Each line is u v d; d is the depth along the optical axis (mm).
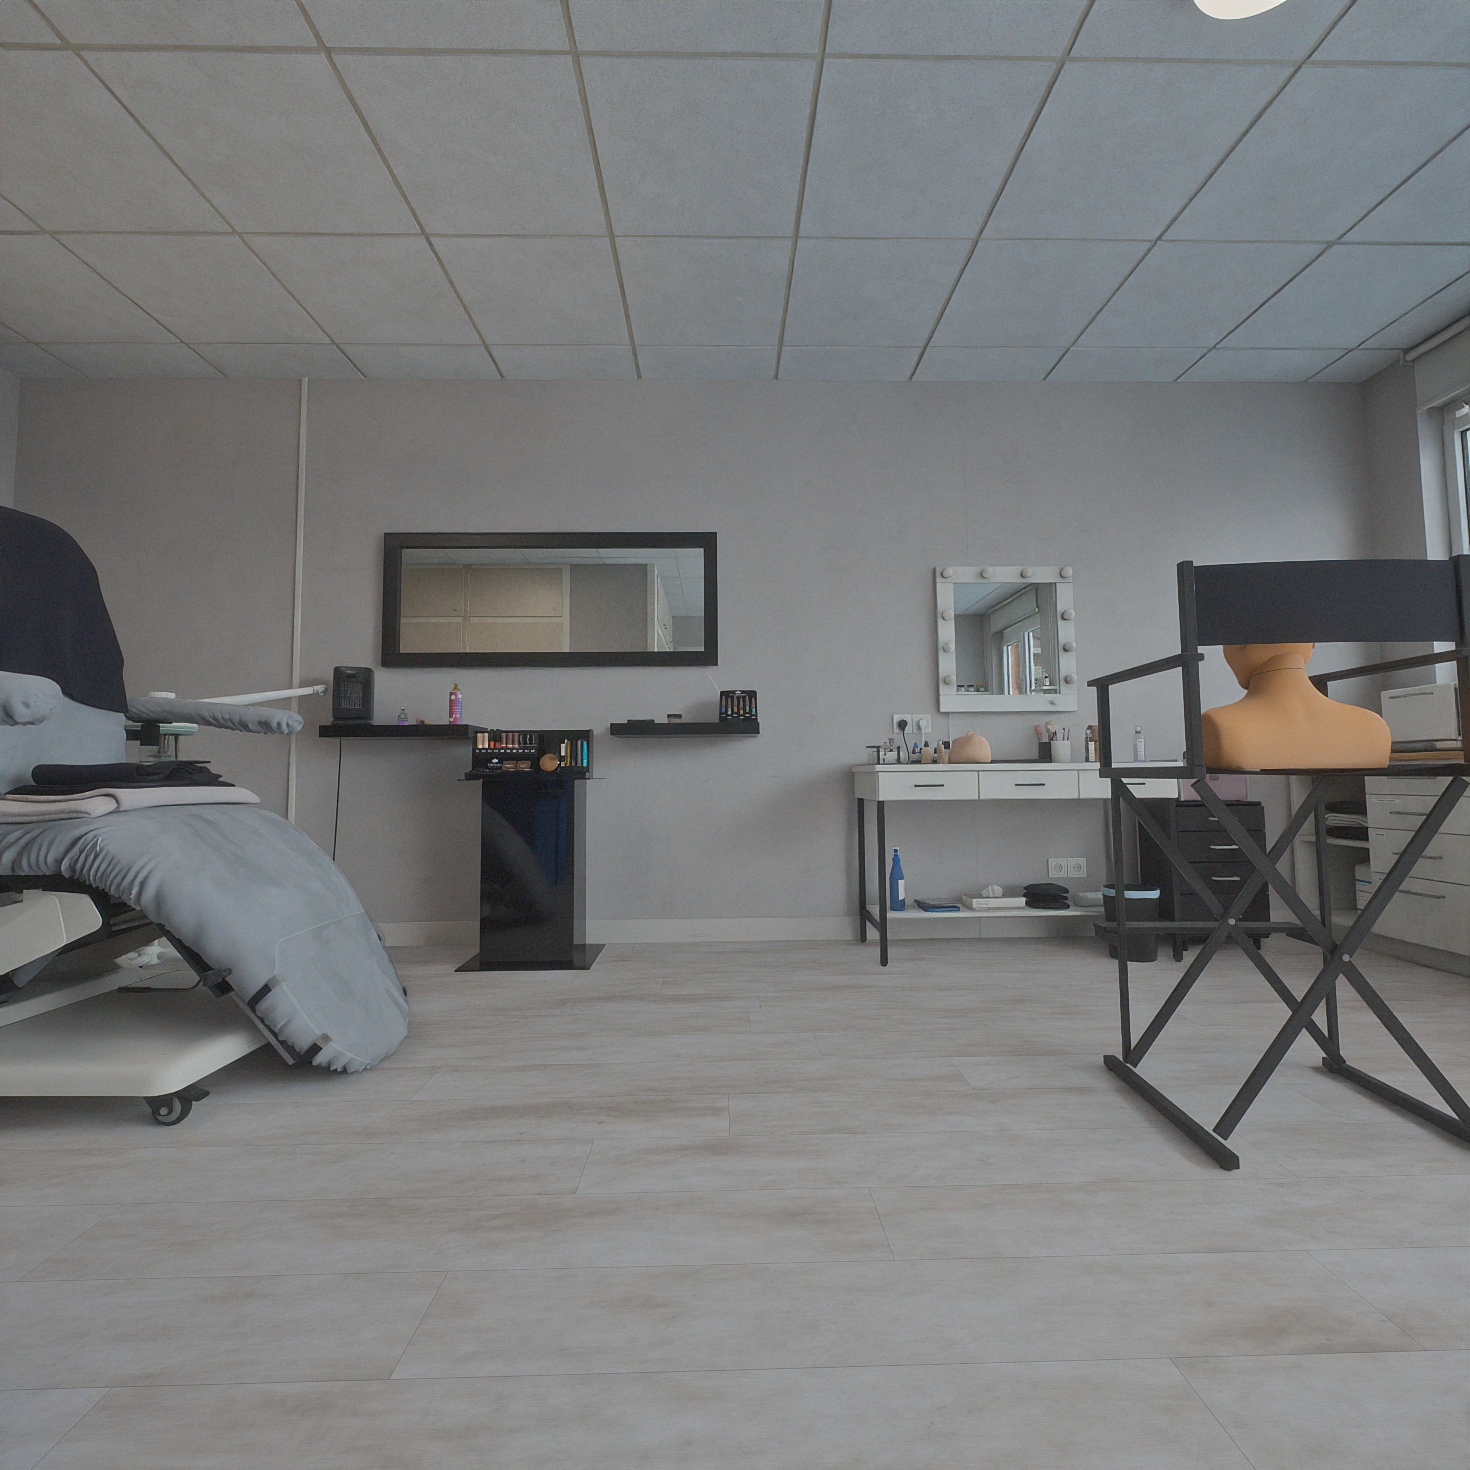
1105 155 2150
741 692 3165
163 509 3257
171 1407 840
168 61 1844
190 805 1925
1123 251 2547
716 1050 1916
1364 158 2169
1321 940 1395
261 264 2576
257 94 1935
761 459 3334
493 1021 2159
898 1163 1352
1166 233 2464
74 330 2939
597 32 1781
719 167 2180
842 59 1861
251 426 3291
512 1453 779
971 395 3376
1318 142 2112
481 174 2197
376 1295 1019
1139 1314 970
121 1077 1492
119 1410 837
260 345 3056
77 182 2214
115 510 3252
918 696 3276
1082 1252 1097
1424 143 2118
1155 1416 817
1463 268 2649
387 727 2966
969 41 1812
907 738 3262
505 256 2545
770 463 3333
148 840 1648
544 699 3238
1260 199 2321
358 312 2844
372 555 3264
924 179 2230
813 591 3298
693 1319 969
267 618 3235
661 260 2571
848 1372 881
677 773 3229
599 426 3327
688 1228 1164
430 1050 1934
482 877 2801
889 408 3363
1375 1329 941
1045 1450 777
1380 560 1398
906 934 3192
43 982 2149
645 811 3214
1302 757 1456
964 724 3272
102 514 3249
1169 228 2443
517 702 3234
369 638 3239
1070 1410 825
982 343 3085
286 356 3135
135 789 1756
